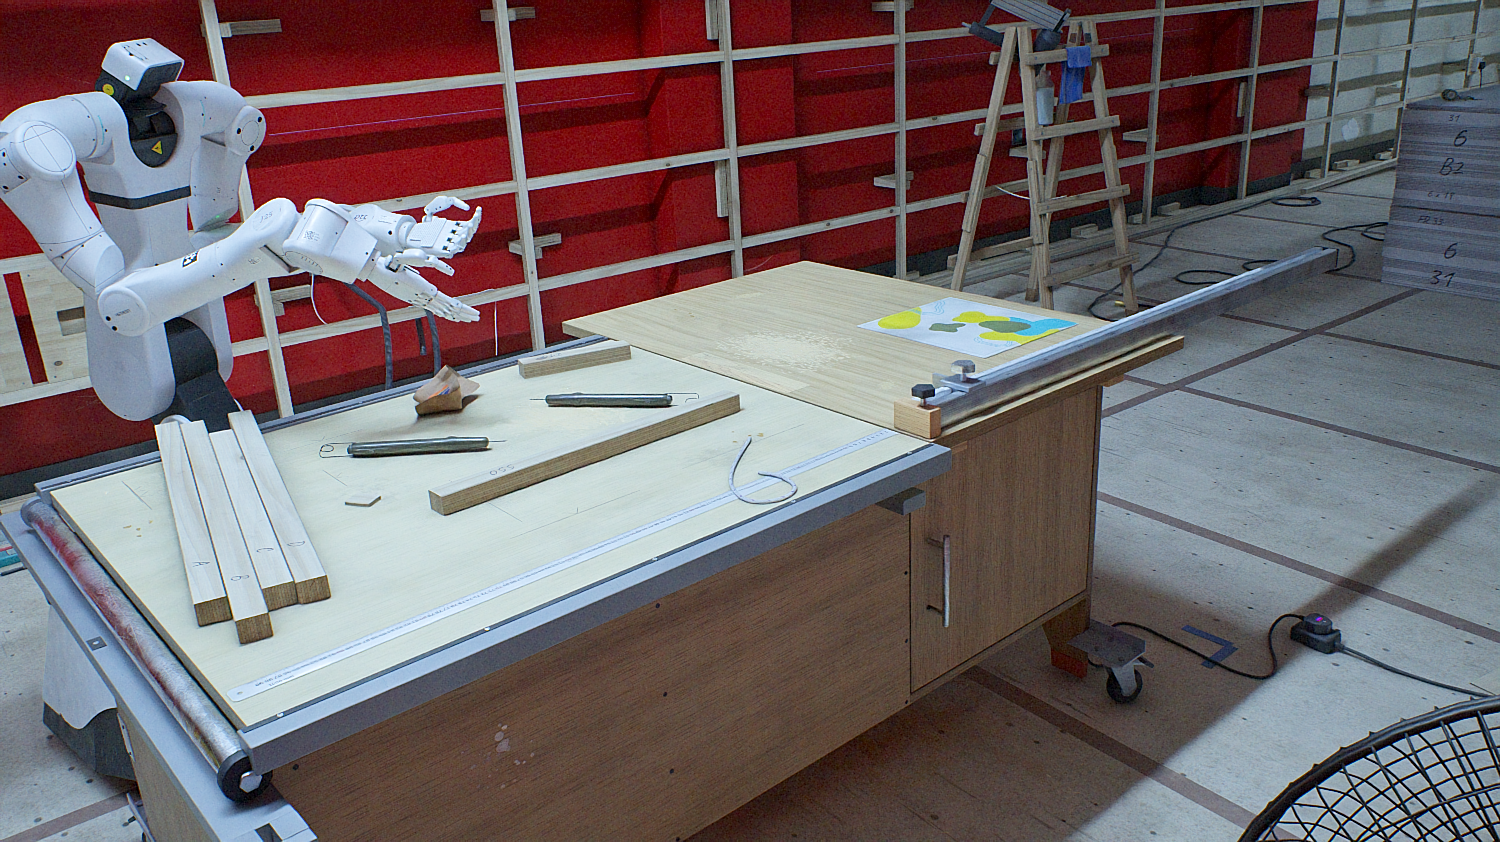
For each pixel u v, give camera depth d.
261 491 1.683
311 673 1.283
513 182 4.113
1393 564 2.861
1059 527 2.260
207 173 2.275
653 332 2.457
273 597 1.419
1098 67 4.581
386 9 3.910
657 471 1.762
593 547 1.533
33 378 3.549
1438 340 4.436
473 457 1.852
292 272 1.885
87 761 2.261
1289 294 5.122
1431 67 8.365
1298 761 2.188
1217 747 2.238
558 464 1.762
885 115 5.357
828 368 2.178
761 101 4.736
